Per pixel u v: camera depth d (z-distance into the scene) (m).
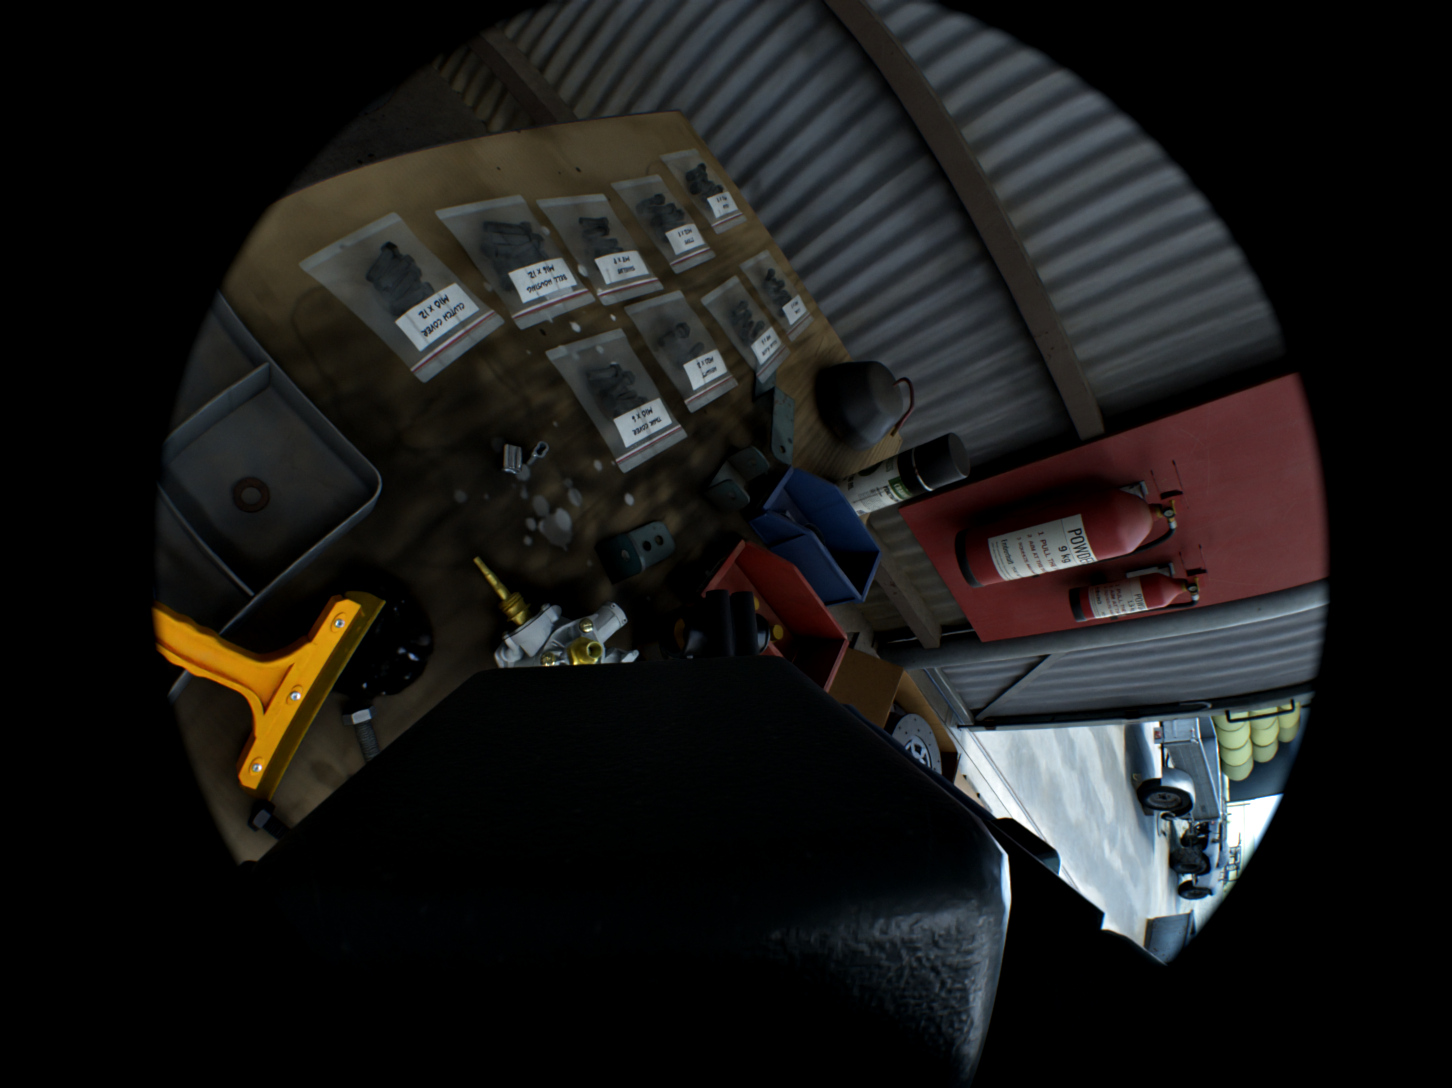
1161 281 1.051
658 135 0.722
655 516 0.549
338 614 0.292
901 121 1.088
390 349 0.397
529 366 0.487
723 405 0.669
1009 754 3.042
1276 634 1.573
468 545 0.410
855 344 1.507
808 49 1.049
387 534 0.369
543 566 0.450
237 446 0.305
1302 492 1.051
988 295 1.259
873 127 1.123
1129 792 5.157
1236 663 1.740
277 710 0.271
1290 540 1.139
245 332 0.292
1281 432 1.006
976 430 1.528
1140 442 1.204
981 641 1.900
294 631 0.313
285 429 0.330
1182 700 1.958
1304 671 1.593
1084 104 0.889
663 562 0.542
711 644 0.404
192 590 0.270
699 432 0.626
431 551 0.389
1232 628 1.657
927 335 1.400
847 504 0.678
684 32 1.123
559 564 0.461
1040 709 2.390
